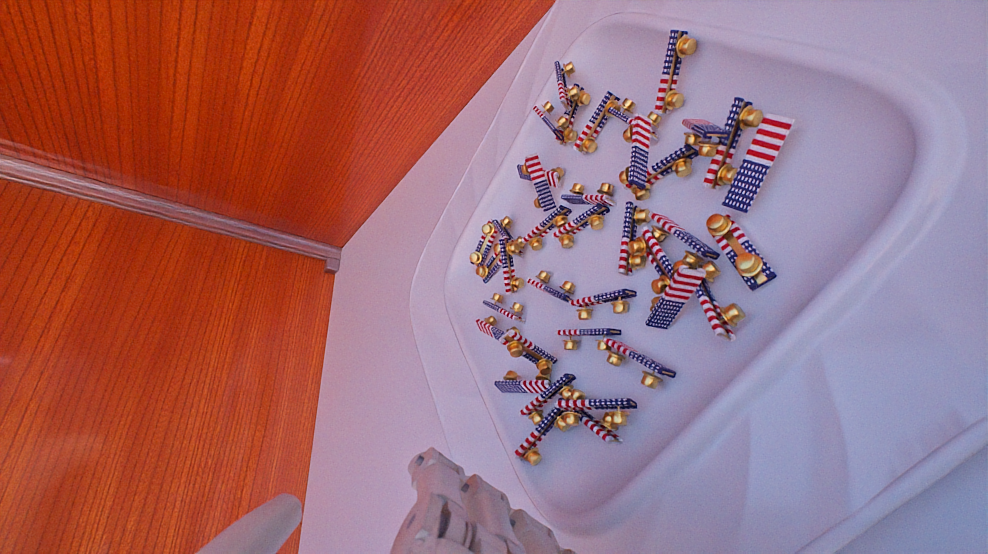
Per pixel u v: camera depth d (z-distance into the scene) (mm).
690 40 190
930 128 122
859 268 127
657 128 219
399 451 377
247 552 103
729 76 185
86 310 484
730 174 171
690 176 197
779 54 161
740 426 147
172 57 376
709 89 196
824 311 132
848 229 139
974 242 112
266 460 535
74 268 490
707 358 169
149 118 436
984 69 117
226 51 373
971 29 122
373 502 394
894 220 123
